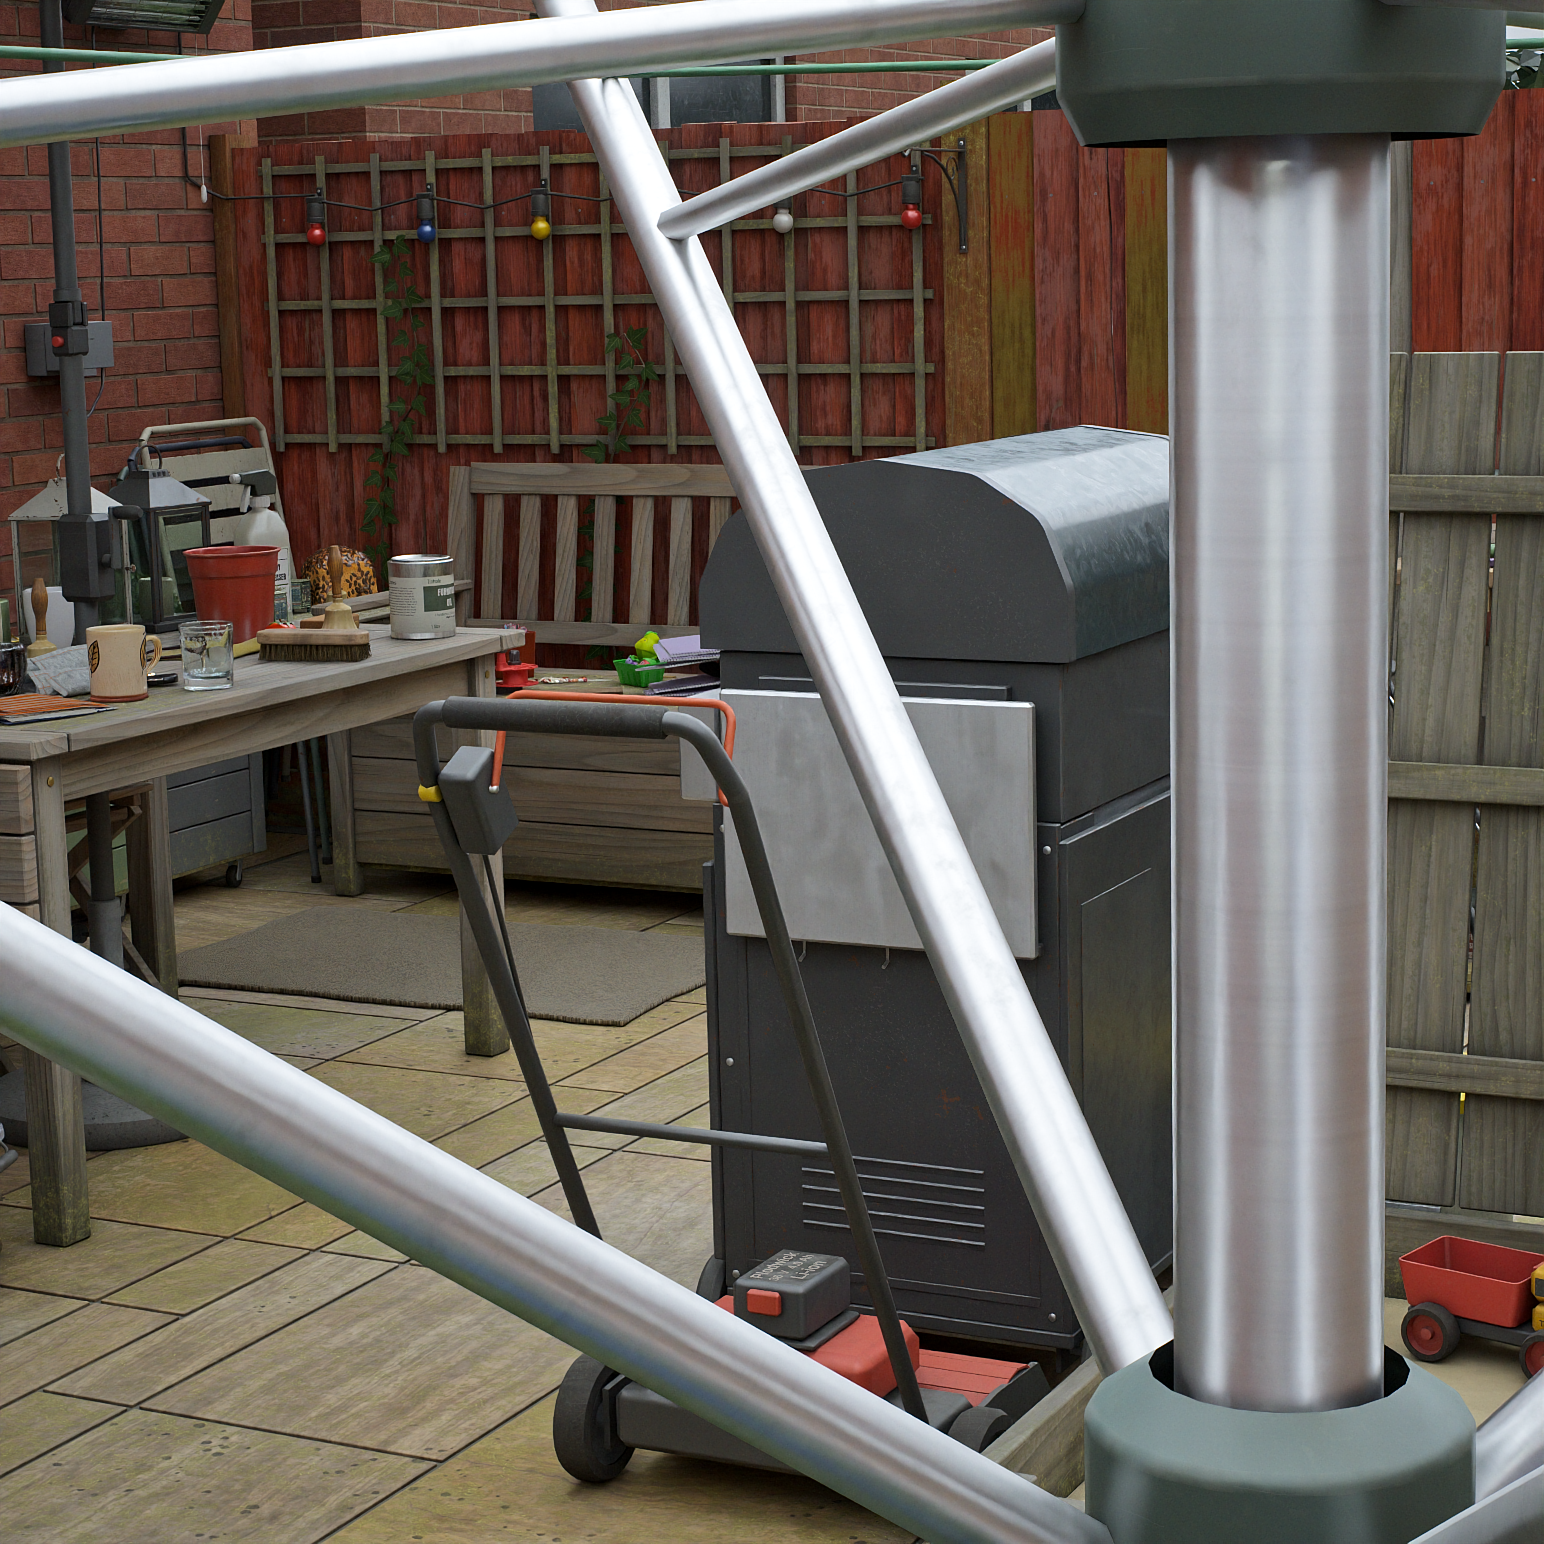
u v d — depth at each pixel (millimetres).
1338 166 622
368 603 6915
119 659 4678
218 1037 594
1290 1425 653
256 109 573
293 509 7602
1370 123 603
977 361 6718
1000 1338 3758
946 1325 3789
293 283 7507
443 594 5364
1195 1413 661
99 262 7187
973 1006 819
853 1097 3798
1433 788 3723
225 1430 3783
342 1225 4579
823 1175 3833
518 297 7214
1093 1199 772
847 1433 641
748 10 598
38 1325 4179
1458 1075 3703
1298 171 620
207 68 569
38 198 6989
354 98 579
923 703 3639
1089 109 625
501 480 7232
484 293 7277
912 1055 3753
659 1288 629
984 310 6693
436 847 6830
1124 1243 764
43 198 7004
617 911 6709
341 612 5379
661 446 7121
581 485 7137
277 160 7469
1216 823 647
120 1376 3979
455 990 5998
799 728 3717
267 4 8881
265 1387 3928
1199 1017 658
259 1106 593
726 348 1007
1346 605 637
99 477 7229
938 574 3640
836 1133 3159
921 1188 3775
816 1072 3116
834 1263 3500
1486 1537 581
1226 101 601
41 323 7001
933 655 3658
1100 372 6624
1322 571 634
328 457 7533
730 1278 3916
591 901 6820
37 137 563
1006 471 3680
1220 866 648
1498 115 6175
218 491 7349
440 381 7332
